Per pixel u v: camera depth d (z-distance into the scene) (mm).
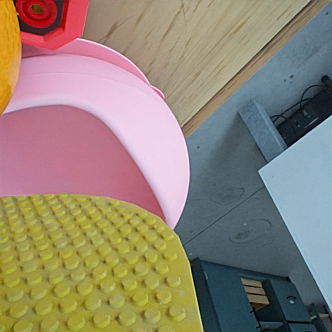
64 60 143
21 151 207
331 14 1260
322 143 1153
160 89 208
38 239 82
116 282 66
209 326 2304
